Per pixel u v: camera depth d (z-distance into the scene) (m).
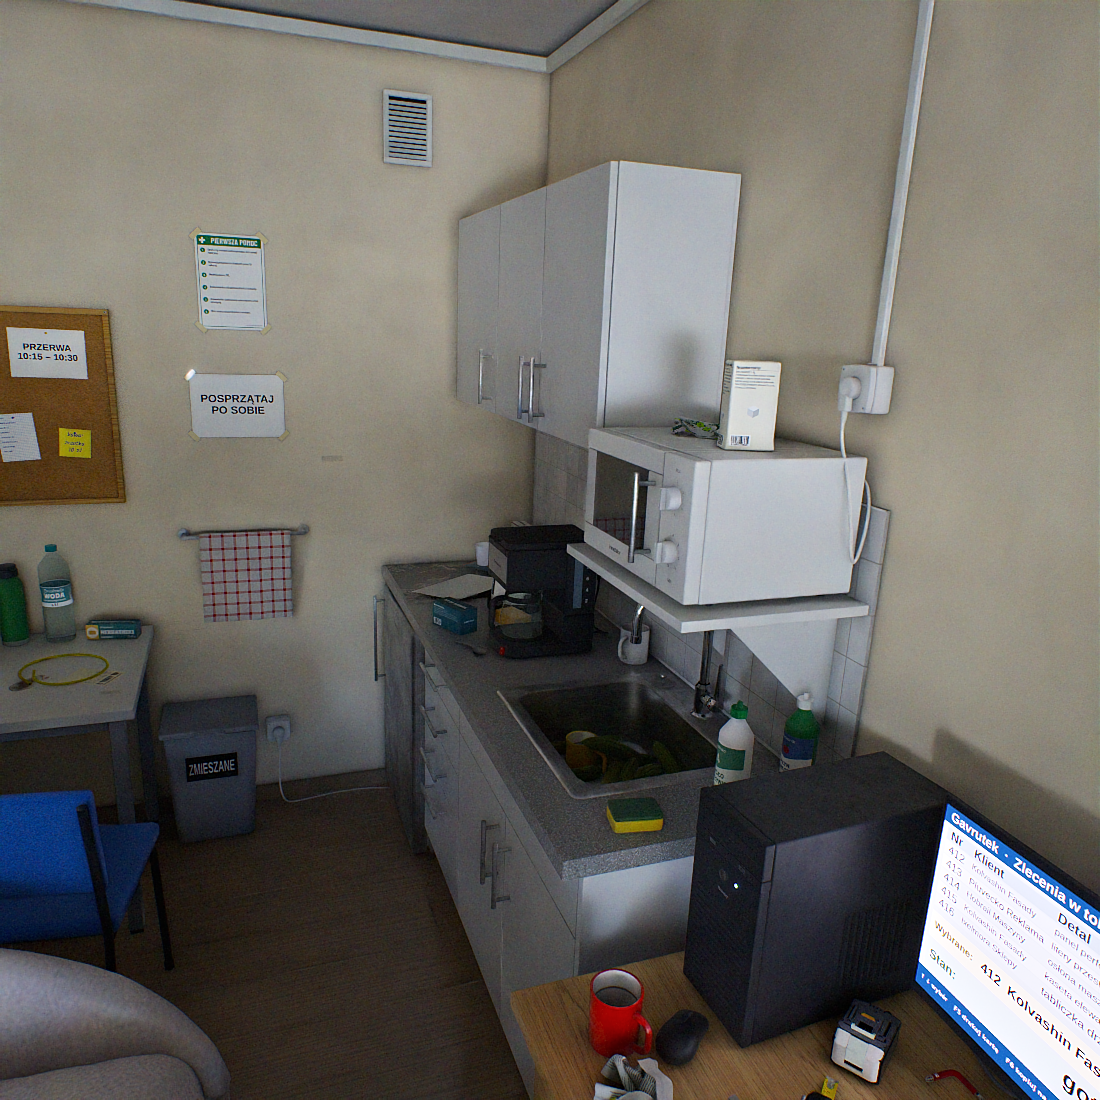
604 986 1.323
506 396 2.558
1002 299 1.281
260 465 2.960
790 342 1.770
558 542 2.295
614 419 1.947
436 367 3.081
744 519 1.480
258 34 2.629
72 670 2.575
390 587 3.036
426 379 3.079
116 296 2.680
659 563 1.560
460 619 2.501
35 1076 1.508
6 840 1.782
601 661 2.364
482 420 3.190
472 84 2.876
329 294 2.893
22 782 2.962
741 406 1.533
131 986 1.696
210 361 2.821
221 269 2.758
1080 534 1.183
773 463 1.470
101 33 2.494
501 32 2.704
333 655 3.229
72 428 2.723
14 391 2.642
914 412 1.458
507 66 2.892
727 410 1.540
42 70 2.470
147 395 2.783
